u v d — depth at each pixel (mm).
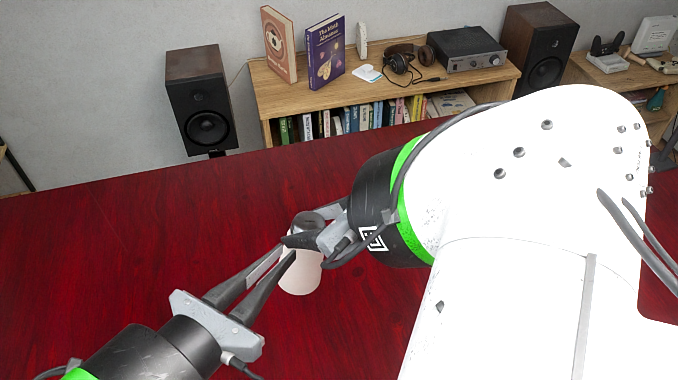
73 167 1791
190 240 979
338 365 786
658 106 2043
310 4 1587
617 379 169
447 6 1728
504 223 217
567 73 2022
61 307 866
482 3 1757
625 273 206
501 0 1769
